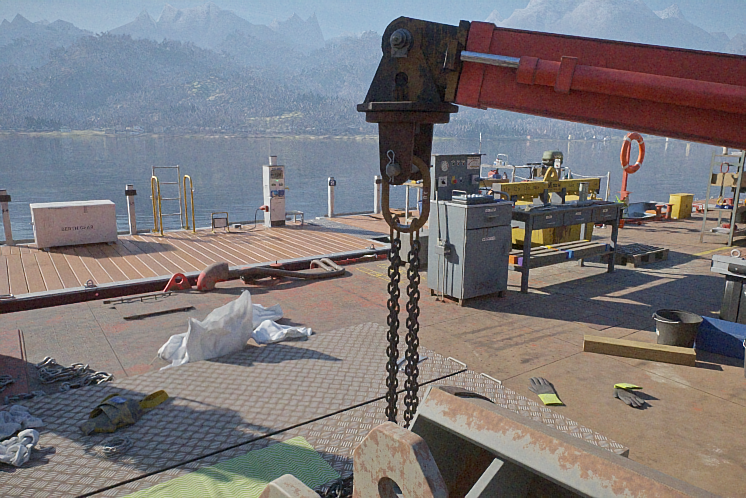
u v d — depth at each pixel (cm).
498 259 493.6
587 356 372.4
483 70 157.3
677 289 543.6
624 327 431.0
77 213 702.4
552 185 568.9
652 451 259.4
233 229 863.5
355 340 361.6
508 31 153.6
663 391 321.7
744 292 410.9
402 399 280.8
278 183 880.0
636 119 145.8
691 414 294.9
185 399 278.0
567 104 151.5
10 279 550.6
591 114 149.7
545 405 302.9
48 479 212.3
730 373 347.9
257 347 381.1
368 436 67.1
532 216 507.9
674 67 140.2
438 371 315.1
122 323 426.1
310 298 498.4
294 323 431.0
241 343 351.0
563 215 537.5
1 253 705.1
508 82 156.2
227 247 721.5
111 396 274.4
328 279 565.4
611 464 103.5
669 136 143.2
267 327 370.7
